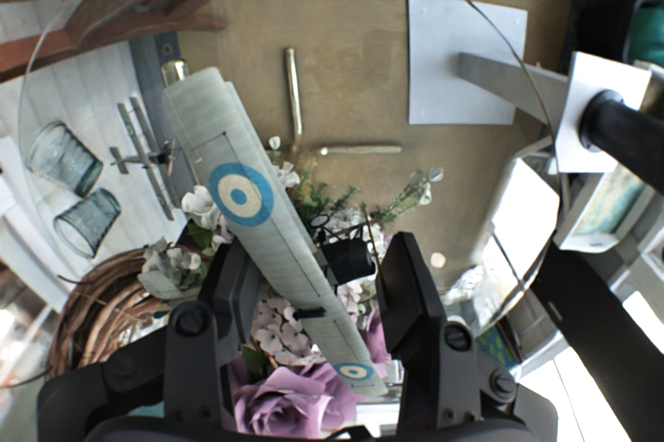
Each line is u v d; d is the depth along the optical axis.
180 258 0.154
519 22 0.661
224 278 0.063
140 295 0.247
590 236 0.719
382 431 1.553
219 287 0.060
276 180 0.083
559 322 0.925
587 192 0.575
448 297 0.427
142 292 0.228
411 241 0.091
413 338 0.070
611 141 0.258
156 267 0.154
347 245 0.093
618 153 0.250
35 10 0.330
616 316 0.621
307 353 0.139
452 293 0.415
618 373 0.560
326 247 0.098
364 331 0.213
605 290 0.688
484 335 1.683
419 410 0.061
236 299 0.061
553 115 0.386
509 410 0.050
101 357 0.161
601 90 0.268
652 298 0.509
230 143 0.052
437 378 0.052
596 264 0.863
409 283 0.076
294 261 0.068
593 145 0.320
